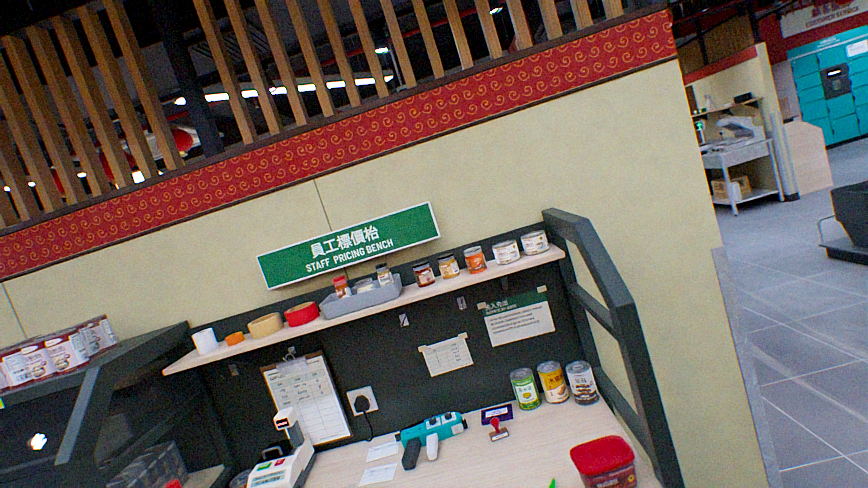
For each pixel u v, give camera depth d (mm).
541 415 1338
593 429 1200
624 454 972
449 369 1473
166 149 1476
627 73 1344
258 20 2039
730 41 6094
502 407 1423
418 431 1388
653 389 903
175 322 1544
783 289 3559
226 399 1535
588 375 1304
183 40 1464
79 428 1052
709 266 1414
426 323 1457
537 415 1345
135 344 1336
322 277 1492
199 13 1411
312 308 1373
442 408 1494
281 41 1439
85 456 1046
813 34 8565
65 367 1180
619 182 1395
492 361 1462
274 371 1475
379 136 1416
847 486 1780
